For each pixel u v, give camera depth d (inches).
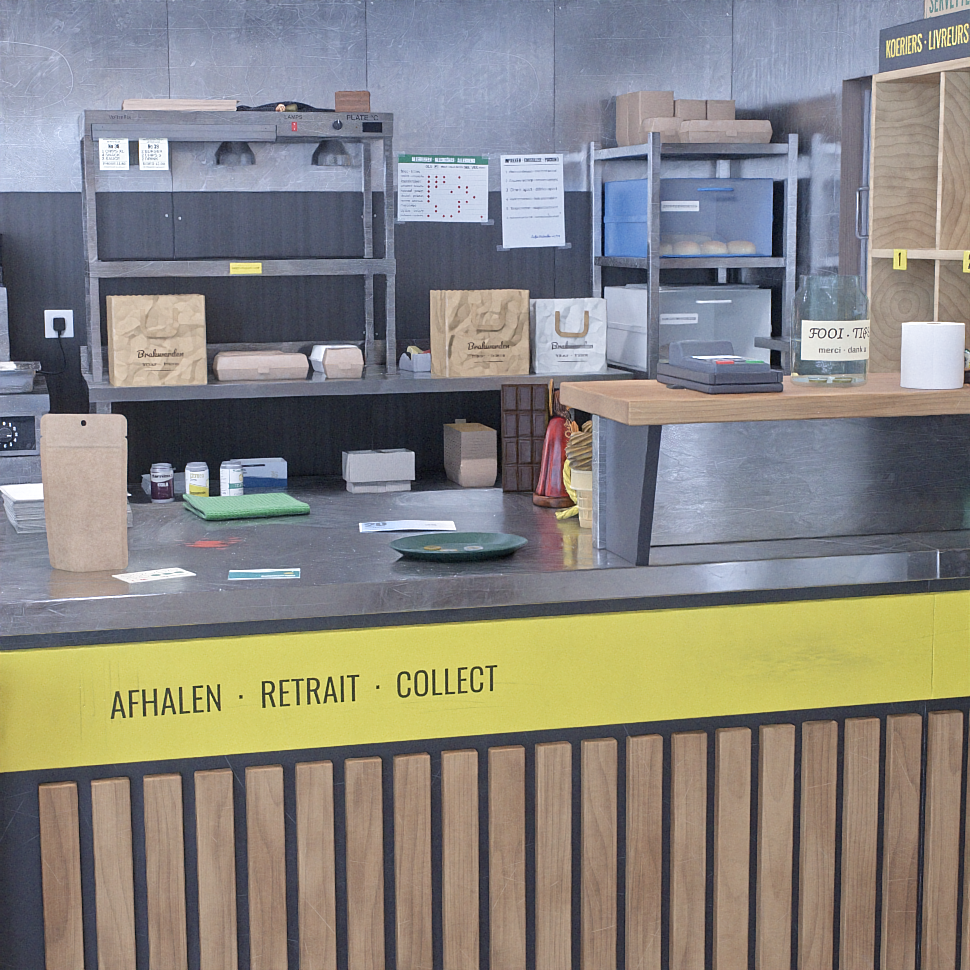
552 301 212.33
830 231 208.35
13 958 82.77
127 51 215.09
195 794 83.45
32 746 81.03
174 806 82.98
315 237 223.81
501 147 228.21
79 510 86.32
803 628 89.96
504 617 86.55
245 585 83.01
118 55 214.89
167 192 218.53
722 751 89.67
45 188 214.86
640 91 219.37
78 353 218.46
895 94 163.42
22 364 197.98
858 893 92.74
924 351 88.60
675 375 91.00
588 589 86.60
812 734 90.81
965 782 94.26
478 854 87.16
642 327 218.23
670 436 91.85
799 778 91.76
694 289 216.81
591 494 97.70
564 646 86.86
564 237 231.85
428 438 231.01
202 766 83.79
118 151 199.44
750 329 224.89
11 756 80.85
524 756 87.05
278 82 220.08
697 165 235.15
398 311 227.75
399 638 84.70
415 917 86.74
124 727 81.97
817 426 93.85
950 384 88.74
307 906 85.28
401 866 86.20
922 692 92.17
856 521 95.17
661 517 92.34
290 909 85.83
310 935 85.52
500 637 85.97
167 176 218.26
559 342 213.18
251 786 83.78
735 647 89.16
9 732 80.69
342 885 86.33
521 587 85.72
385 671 84.75
